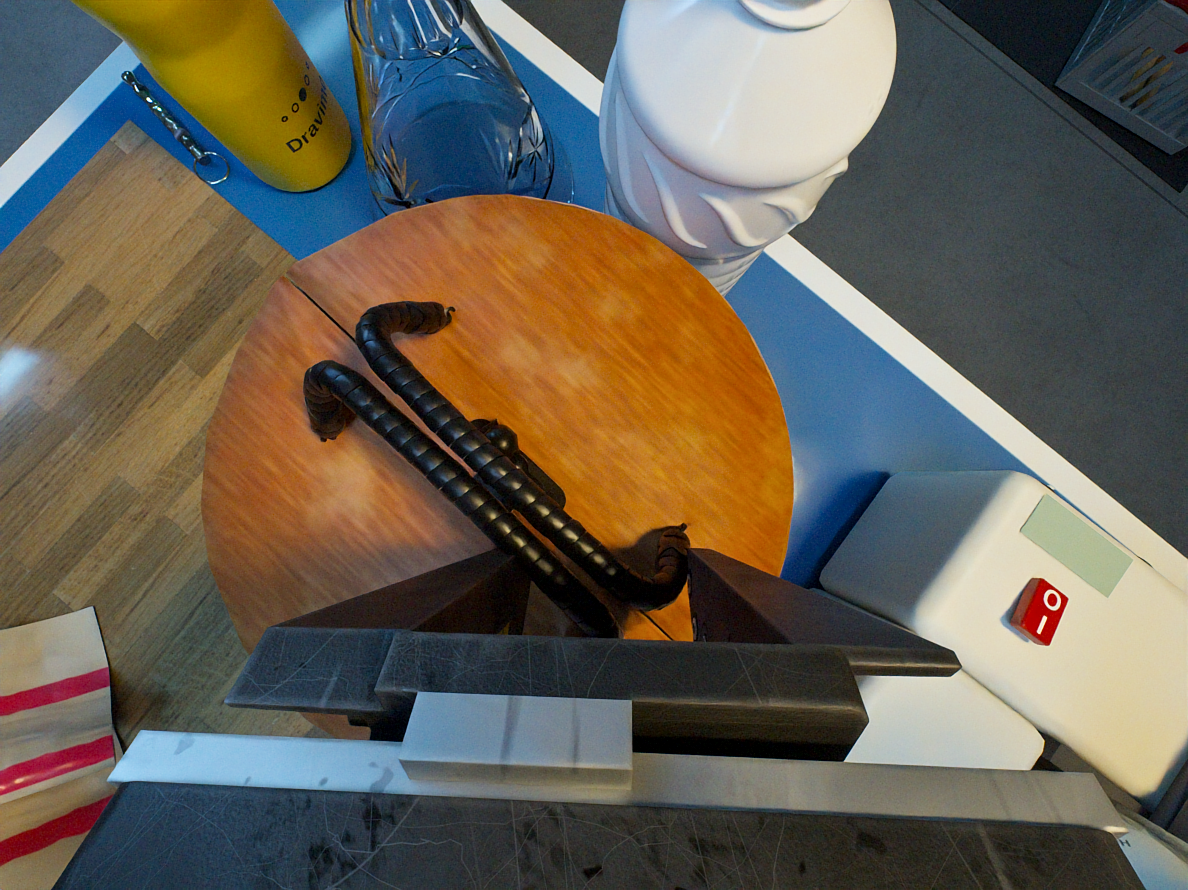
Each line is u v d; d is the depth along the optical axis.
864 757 0.239
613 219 0.186
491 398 0.180
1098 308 1.167
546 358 0.182
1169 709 0.244
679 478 0.180
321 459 0.178
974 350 1.154
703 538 0.179
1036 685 0.243
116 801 0.053
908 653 0.064
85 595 0.342
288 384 0.179
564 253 0.184
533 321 0.183
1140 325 1.168
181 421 0.351
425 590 0.092
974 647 0.243
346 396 0.139
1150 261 1.177
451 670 0.058
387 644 0.066
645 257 0.185
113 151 0.361
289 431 0.178
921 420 0.367
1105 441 1.149
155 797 0.053
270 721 0.340
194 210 0.360
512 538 0.136
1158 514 1.142
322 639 0.067
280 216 0.364
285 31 0.280
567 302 0.183
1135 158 1.192
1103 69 1.185
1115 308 1.169
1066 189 1.183
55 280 0.355
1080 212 1.180
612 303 0.184
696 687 0.056
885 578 0.282
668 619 0.177
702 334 0.184
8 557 0.343
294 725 0.341
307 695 0.061
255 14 0.258
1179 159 1.189
